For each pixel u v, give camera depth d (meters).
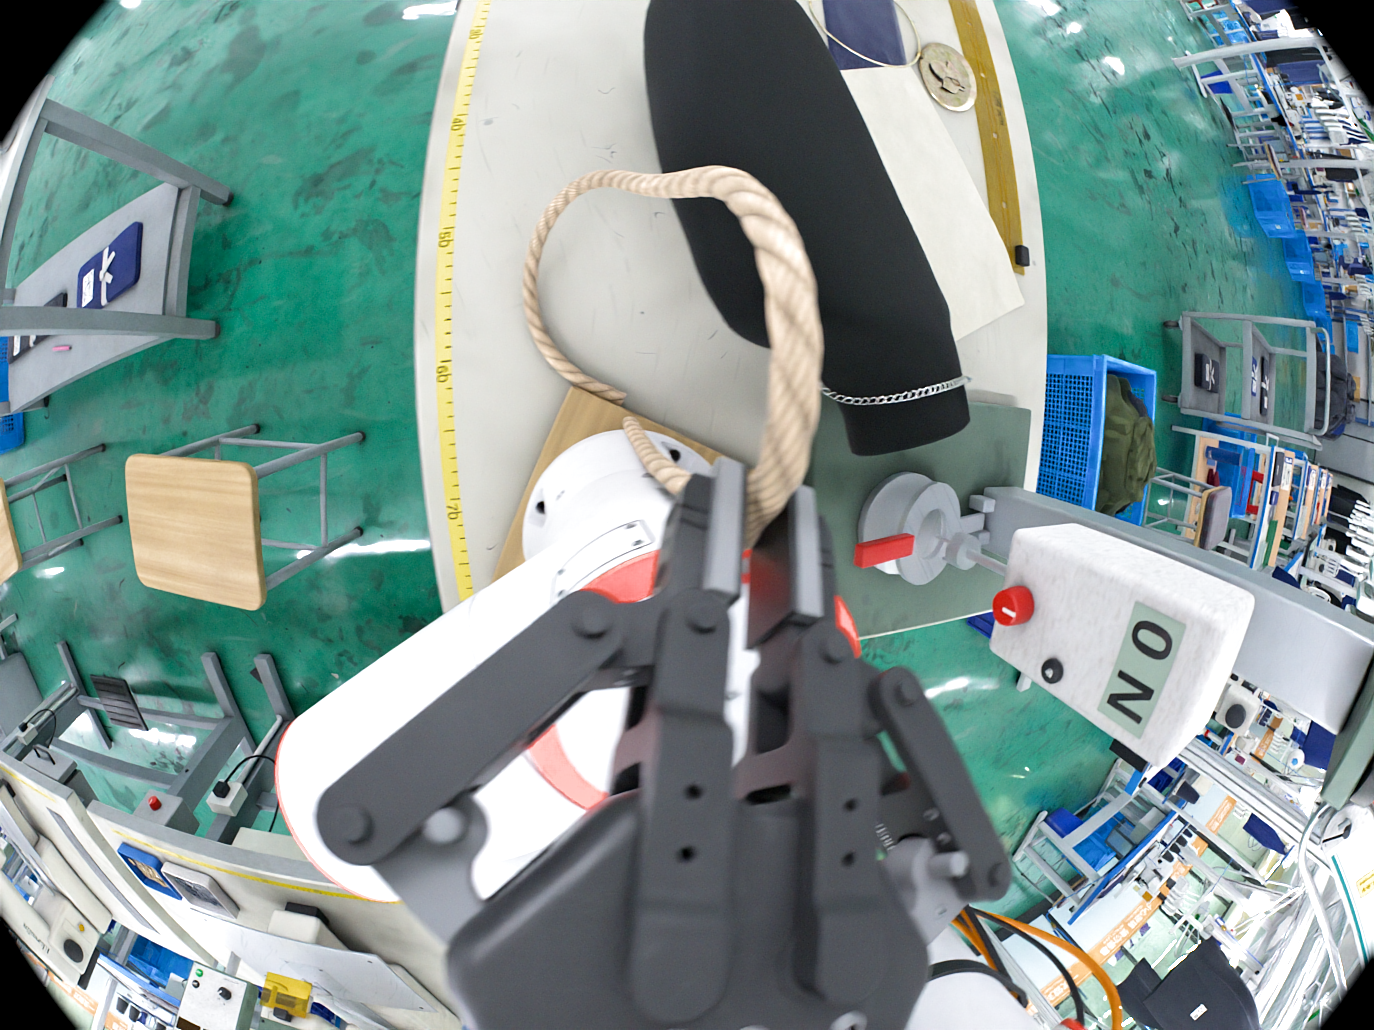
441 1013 0.486
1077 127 1.103
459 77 0.227
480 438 0.318
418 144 0.757
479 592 0.192
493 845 0.153
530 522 0.302
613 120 0.271
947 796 0.078
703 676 0.076
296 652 1.007
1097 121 1.112
